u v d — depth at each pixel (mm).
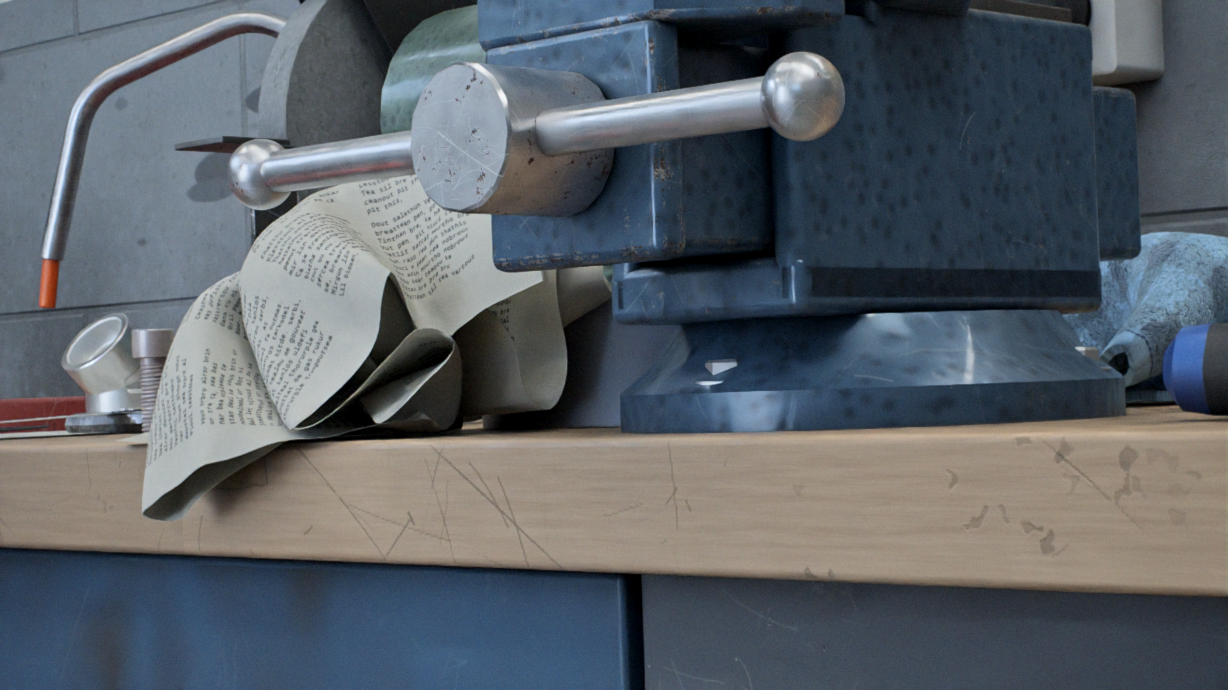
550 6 691
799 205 700
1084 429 603
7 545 939
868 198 721
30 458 925
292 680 878
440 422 838
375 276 796
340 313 808
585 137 637
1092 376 731
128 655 952
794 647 714
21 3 2259
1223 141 1368
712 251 702
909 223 735
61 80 2212
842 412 702
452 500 753
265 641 889
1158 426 606
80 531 901
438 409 839
